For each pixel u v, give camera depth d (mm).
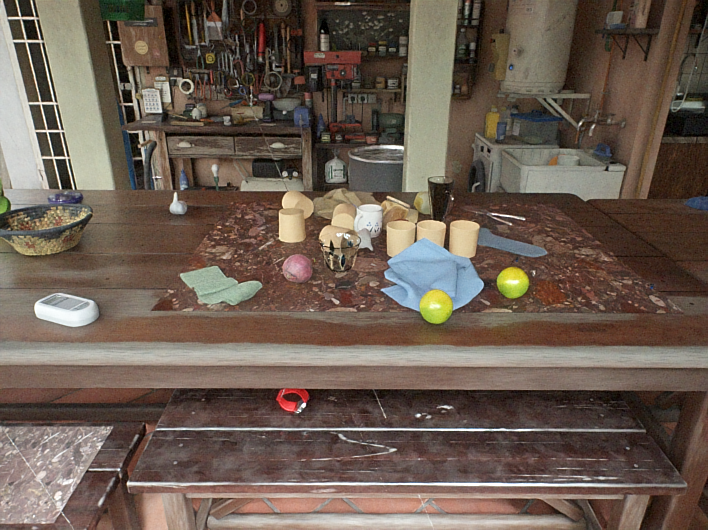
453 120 4248
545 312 1136
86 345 1001
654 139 2883
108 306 1146
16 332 1043
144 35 3765
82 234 1560
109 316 1105
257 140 3730
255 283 1203
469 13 3846
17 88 4136
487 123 3619
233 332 1048
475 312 1133
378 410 1341
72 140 2418
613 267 1359
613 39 2969
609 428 1288
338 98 4174
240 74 3996
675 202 1969
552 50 3239
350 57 3741
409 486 1124
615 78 3097
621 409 1354
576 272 1328
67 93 2333
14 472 1143
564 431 1284
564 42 3247
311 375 1076
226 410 1337
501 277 1174
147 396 2086
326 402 1369
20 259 1384
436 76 2310
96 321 1085
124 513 1333
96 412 1734
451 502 1620
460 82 4116
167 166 3799
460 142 4321
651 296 1207
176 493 1154
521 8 3216
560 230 1621
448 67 2295
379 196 1963
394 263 1324
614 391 1423
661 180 2988
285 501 1619
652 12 2723
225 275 1295
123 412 1734
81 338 1024
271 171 4059
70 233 1404
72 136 2411
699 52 4041
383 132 4026
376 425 1289
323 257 1300
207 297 1177
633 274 1320
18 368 1066
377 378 1079
